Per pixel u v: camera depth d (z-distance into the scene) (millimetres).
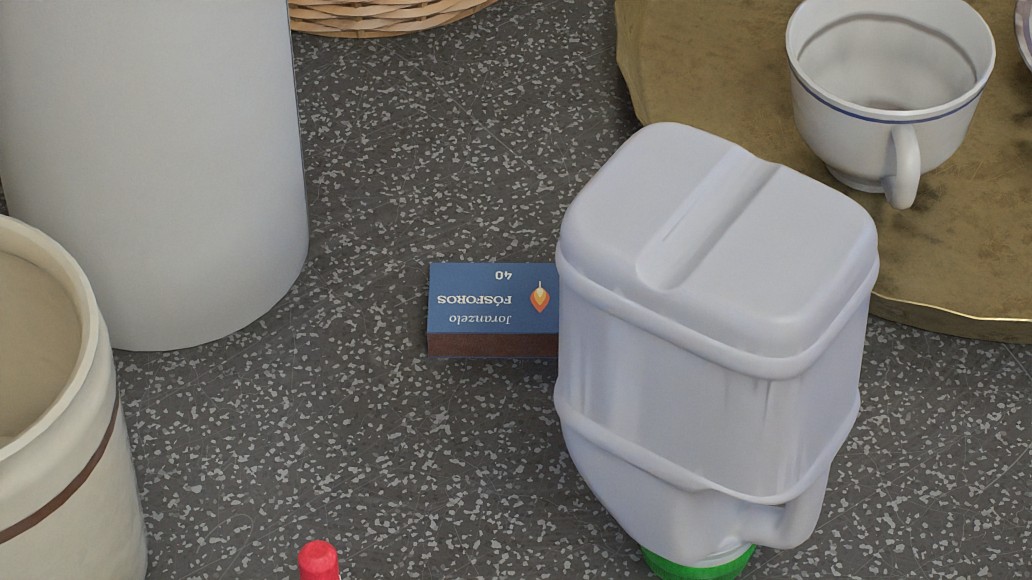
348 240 963
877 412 902
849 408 784
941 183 982
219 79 838
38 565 768
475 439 894
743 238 730
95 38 806
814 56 979
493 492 877
